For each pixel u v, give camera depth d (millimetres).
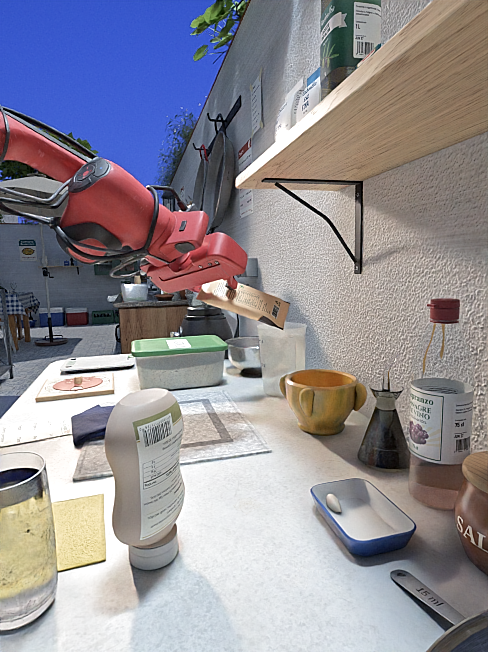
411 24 322
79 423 786
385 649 328
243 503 537
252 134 1518
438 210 635
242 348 1132
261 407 905
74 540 466
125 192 591
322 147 591
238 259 696
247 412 876
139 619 362
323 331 1052
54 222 628
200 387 1069
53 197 620
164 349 1020
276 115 1285
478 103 442
